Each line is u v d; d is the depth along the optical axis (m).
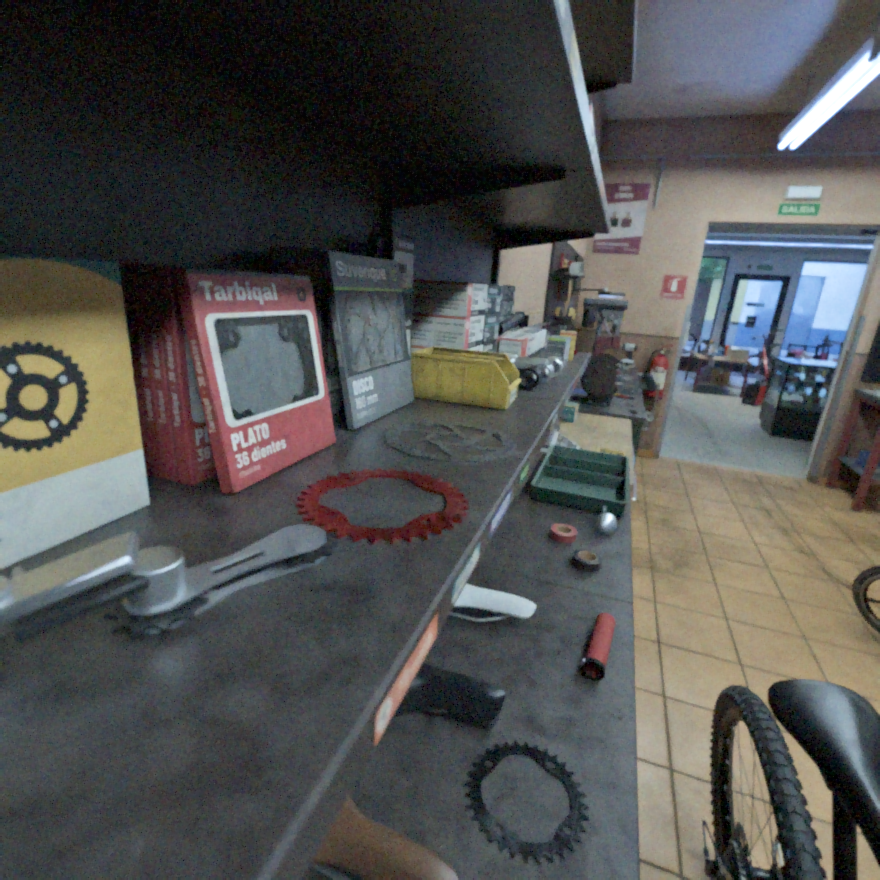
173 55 0.447
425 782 0.555
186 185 0.481
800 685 0.744
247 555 0.301
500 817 0.523
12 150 0.346
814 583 2.852
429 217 1.052
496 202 1.073
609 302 4.252
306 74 0.461
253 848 0.159
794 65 3.121
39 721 0.198
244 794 0.175
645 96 3.749
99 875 0.149
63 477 0.317
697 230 4.293
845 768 0.629
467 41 0.379
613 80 1.354
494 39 0.373
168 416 0.408
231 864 0.154
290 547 0.311
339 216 0.736
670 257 4.416
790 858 0.803
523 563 1.014
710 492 4.122
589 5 1.011
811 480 4.504
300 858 0.171
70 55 0.370
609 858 0.492
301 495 0.418
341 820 0.469
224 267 0.543
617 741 0.622
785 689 0.747
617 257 4.561
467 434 0.622
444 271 1.190
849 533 3.528
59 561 0.239
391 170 0.833
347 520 0.373
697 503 3.879
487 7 0.332
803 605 2.633
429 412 0.717
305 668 0.233
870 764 0.632
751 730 0.989
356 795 0.536
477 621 0.823
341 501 0.411
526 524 1.185
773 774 0.893
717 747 1.335
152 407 0.411
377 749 0.590
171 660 0.233
